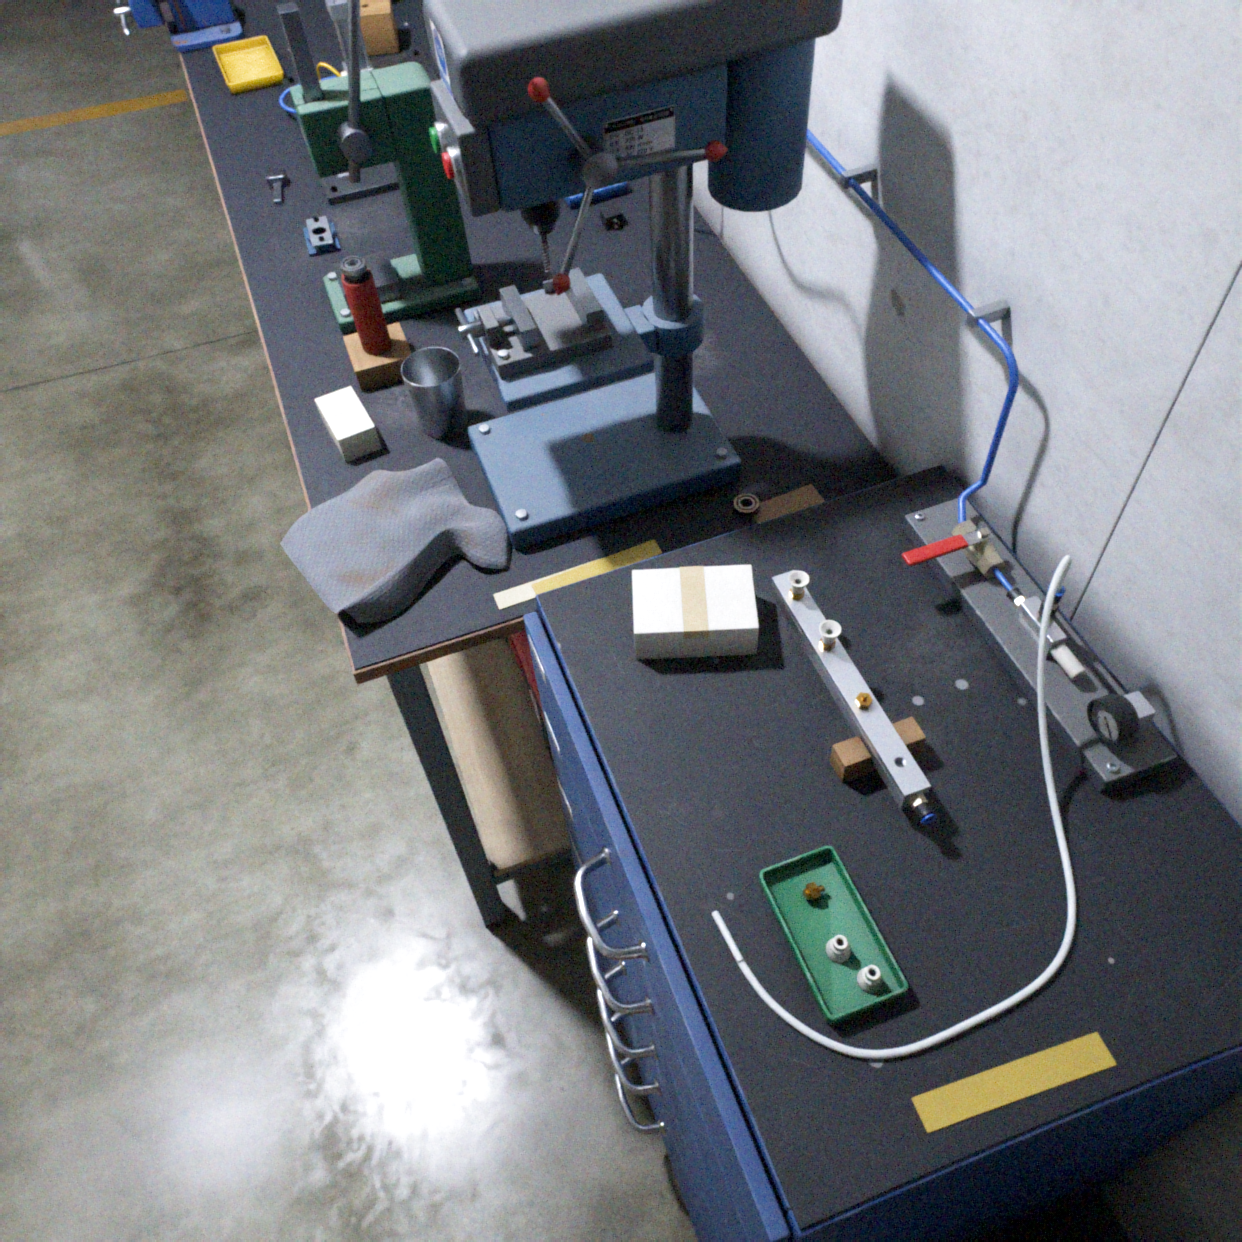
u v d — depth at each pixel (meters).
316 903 1.951
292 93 1.391
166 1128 1.743
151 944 1.925
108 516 2.568
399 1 2.196
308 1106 1.747
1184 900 0.903
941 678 1.045
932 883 0.921
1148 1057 0.833
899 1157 0.799
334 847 2.016
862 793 0.975
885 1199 0.788
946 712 1.022
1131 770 0.953
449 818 1.581
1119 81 0.836
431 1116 1.727
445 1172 1.678
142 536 2.524
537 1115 1.718
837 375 1.438
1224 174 0.771
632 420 1.386
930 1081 0.828
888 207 1.193
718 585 1.072
